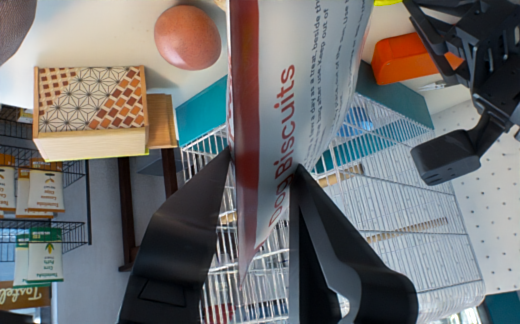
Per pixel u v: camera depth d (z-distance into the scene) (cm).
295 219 18.0
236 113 13.7
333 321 16.3
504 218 71.8
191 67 42.2
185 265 11.5
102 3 40.6
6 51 29.5
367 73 57.8
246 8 12.6
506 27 32.1
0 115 188.3
